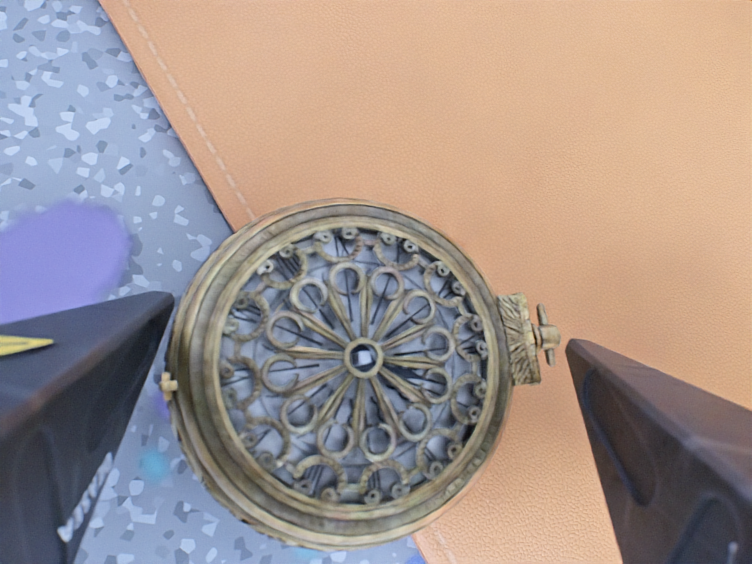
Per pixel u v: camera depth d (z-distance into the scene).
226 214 0.113
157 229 0.113
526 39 0.137
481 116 0.130
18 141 0.111
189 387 0.083
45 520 0.063
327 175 0.119
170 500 0.103
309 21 0.126
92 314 0.085
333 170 0.119
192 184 0.116
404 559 0.109
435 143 0.126
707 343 0.130
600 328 0.125
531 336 0.099
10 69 0.113
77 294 0.107
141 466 0.103
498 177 0.127
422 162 0.124
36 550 0.062
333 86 0.123
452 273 0.094
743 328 0.132
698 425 0.072
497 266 0.123
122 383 0.083
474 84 0.131
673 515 0.069
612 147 0.136
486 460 0.090
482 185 0.126
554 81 0.136
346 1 0.129
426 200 0.122
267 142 0.118
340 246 0.093
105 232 0.110
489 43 0.134
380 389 0.085
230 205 0.113
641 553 0.075
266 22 0.123
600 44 0.141
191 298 0.089
